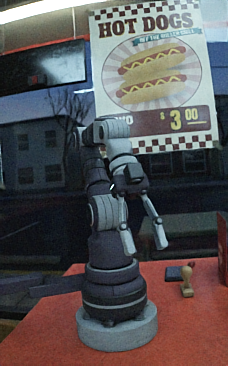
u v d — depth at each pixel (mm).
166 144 1106
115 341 497
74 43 1073
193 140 1091
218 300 671
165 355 475
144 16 1085
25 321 634
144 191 442
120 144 457
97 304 519
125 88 1114
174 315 625
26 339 551
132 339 502
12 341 541
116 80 1116
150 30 1086
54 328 601
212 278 818
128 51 1103
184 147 1098
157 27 1081
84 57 1072
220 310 618
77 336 564
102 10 1105
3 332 1181
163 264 996
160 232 418
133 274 540
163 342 519
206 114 1079
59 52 1083
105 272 526
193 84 1078
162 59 1087
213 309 628
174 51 1079
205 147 1087
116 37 1105
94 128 522
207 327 553
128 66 1107
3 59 1116
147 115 1109
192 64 1073
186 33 1068
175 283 815
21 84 1100
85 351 506
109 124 468
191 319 597
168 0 1067
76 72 1079
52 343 537
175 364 444
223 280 791
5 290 511
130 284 532
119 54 1108
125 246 401
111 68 1116
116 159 446
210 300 677
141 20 1088
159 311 653
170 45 1080
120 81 1114
